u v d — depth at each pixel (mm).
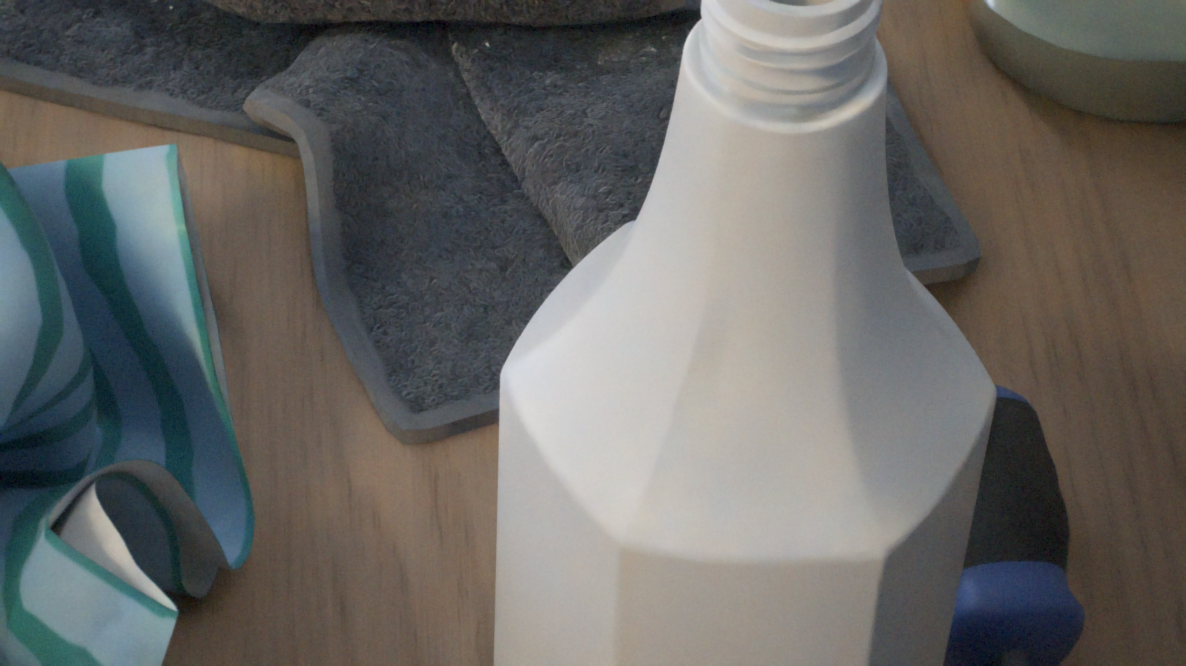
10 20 628
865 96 386
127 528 510
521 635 460
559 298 439
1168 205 610
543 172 590
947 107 628
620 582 418
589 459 418
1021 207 608
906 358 418
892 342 414
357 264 579
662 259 405
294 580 533
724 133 385
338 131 580
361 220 581
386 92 594
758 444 409
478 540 541
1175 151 622
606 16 609
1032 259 598
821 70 379
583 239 577
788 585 415
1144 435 566
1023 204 609
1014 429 524
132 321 524
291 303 580
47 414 500
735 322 401
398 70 601
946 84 633
